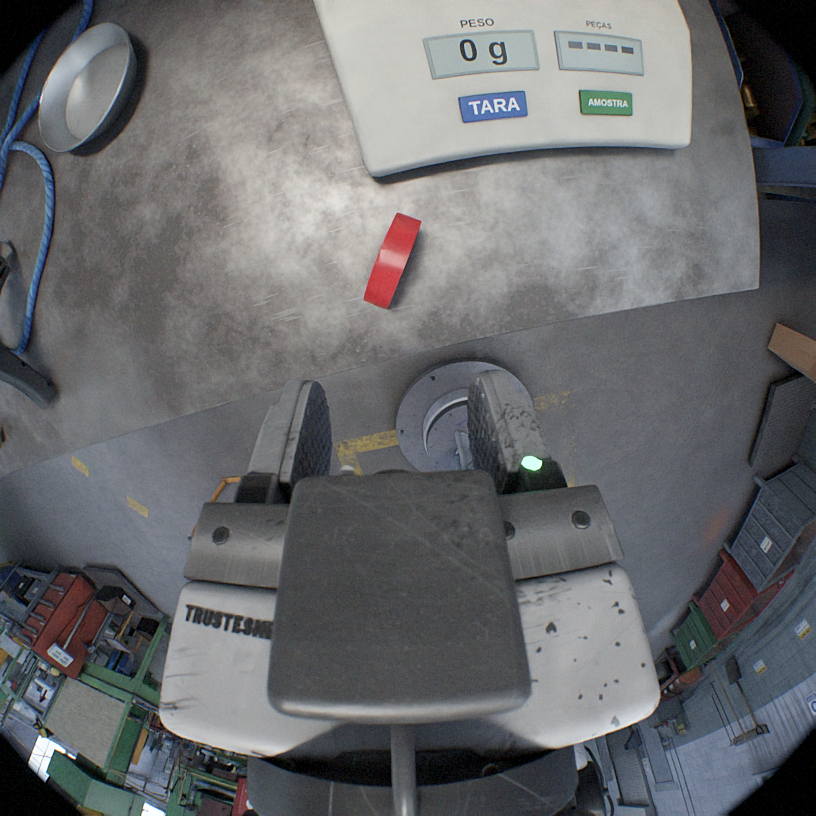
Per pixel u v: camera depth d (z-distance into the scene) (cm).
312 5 16.3
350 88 16.9
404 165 21.7
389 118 18.8
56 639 157.8
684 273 27.4
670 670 317.0
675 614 250.8
